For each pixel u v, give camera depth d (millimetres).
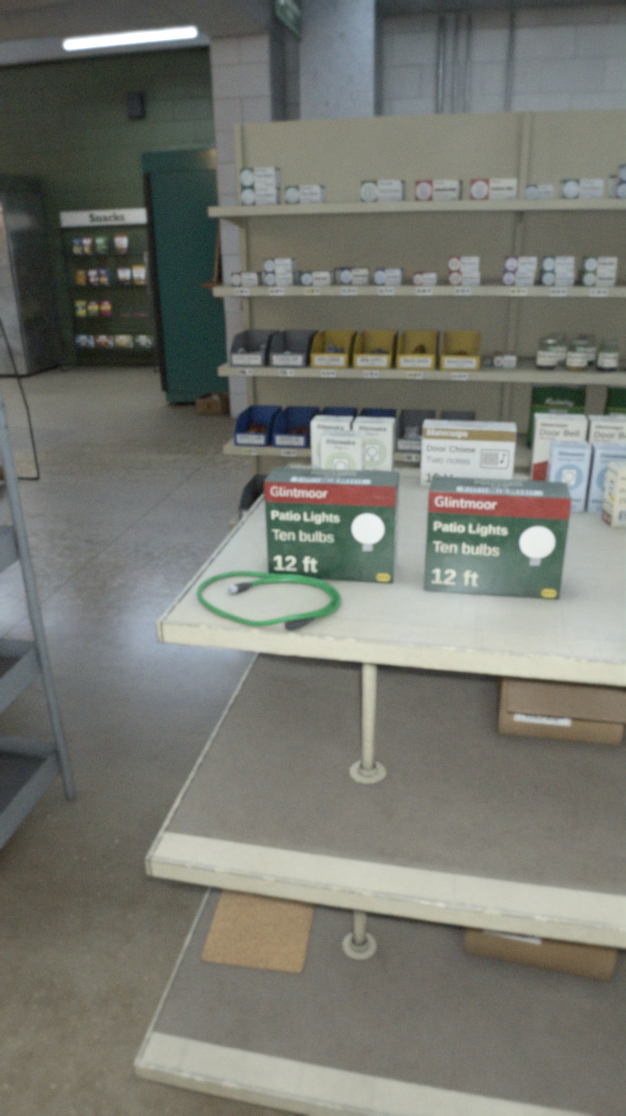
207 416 6055
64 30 6049
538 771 1285
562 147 2912
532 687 1279
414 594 1137
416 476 1672
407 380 3411
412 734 1390
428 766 1305
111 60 7233
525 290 2771
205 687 2451
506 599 1115
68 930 1589
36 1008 1420
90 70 7309
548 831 1155
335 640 1016
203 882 1111
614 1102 1099
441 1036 1208
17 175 7475
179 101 7261
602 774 1273
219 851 1132
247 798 1240
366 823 1182
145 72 7216
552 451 1422
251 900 1470
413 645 994
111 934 1579
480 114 2926
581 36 4777
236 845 1143
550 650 977
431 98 5110
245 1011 1257
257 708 1476
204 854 1127
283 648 1039
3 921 1610
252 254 3332
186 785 1268
